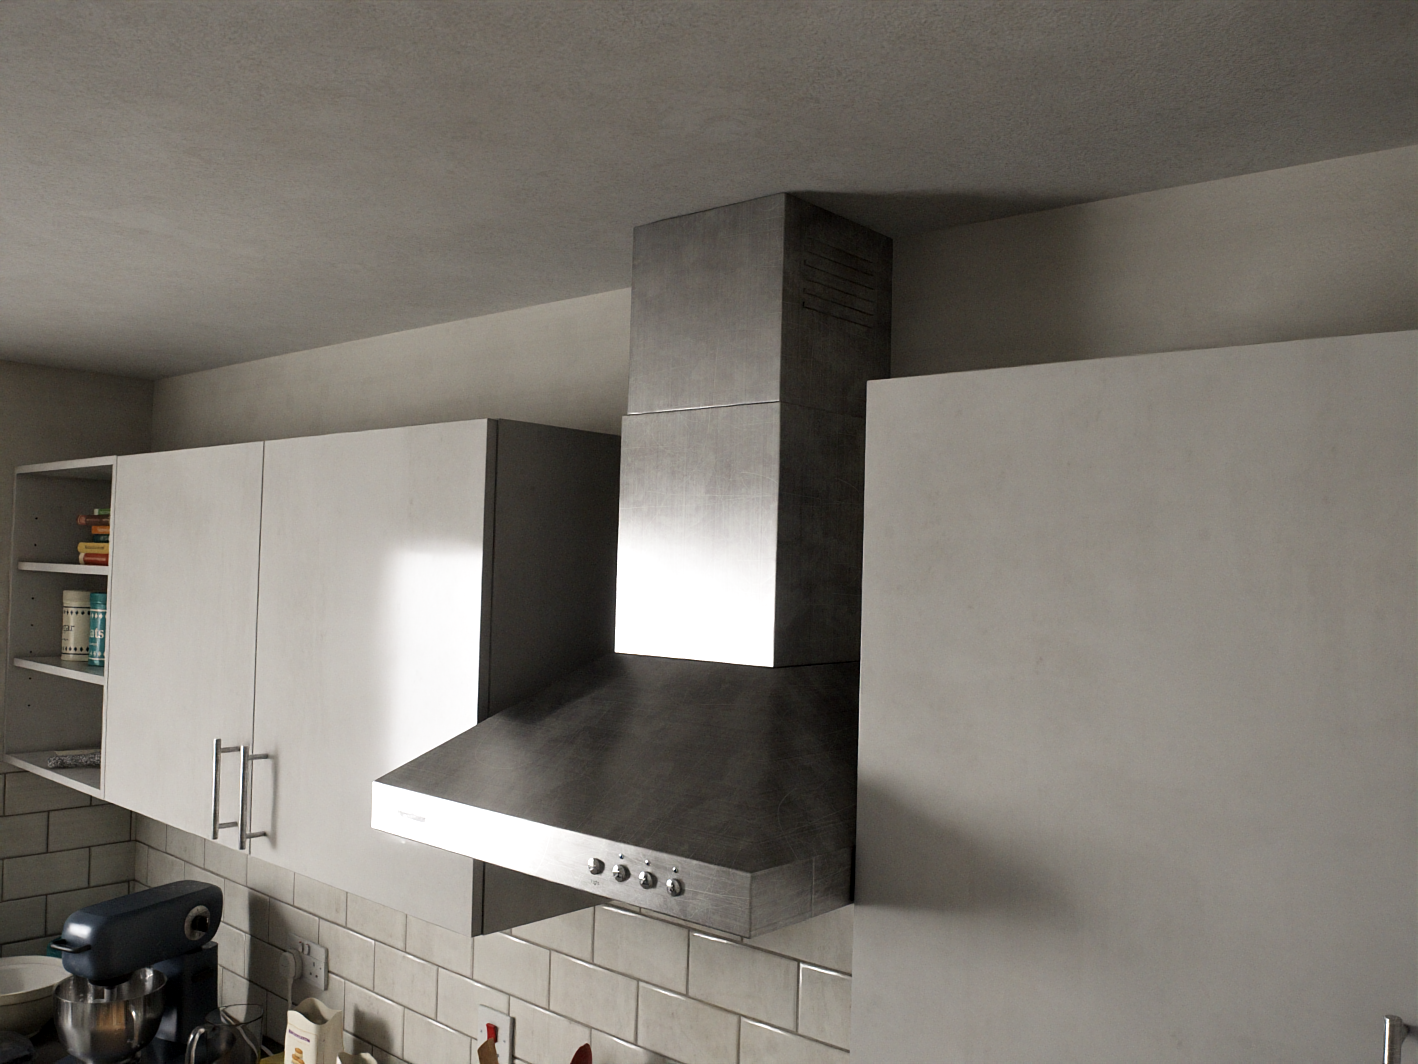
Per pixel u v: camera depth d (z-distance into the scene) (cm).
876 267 152.6
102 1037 217.1
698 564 143.3
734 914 106.1
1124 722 99.9
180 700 213.1
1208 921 94.5
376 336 234.5
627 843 115.4
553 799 126.7
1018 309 143.7
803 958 159.5
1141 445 100.0
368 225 156.4
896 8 92.0
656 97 111.2
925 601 113.1
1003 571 107.9
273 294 198.9
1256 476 93.7
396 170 133.9
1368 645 87.8
